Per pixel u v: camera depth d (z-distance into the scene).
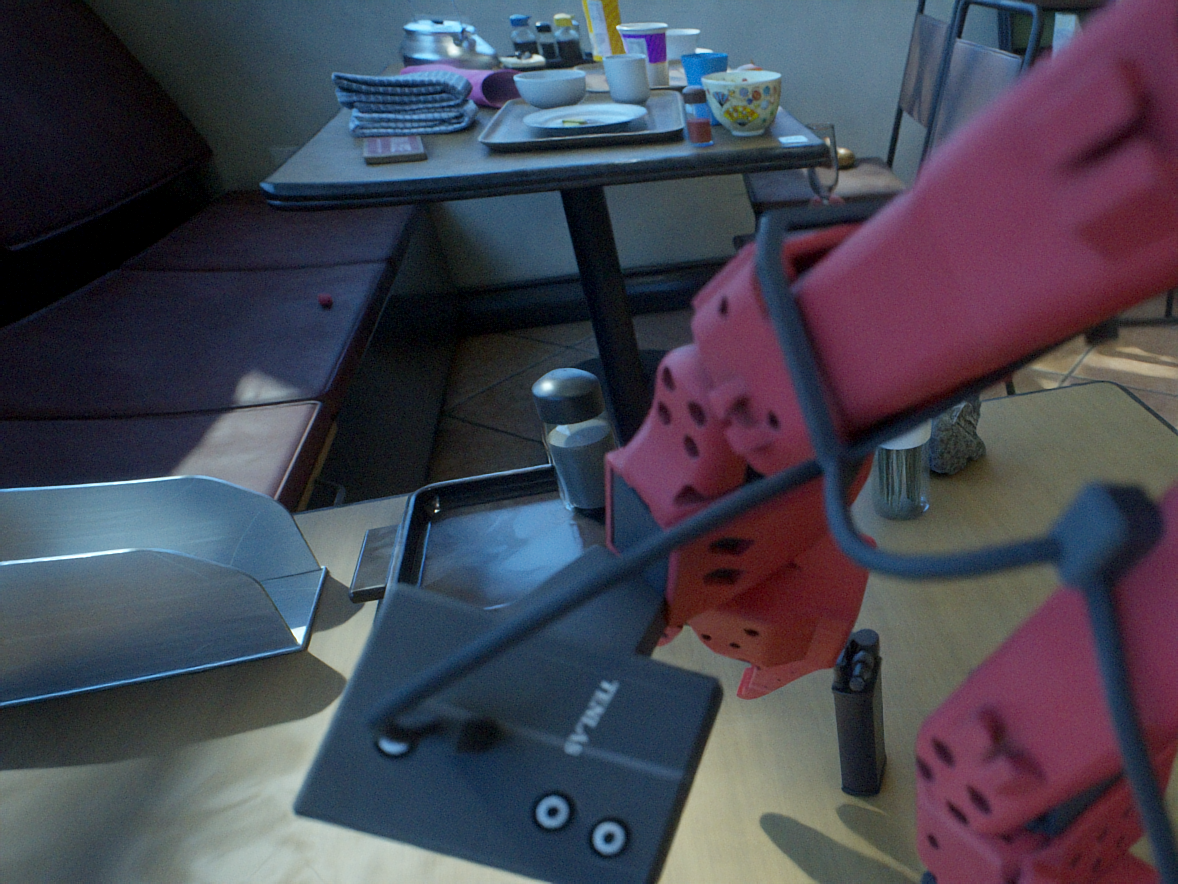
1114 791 0.166
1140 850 0.315
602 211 1.523
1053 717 0.116
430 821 0.157
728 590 0.219
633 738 0.167
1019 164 0.083
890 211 0.107
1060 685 0.112
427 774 0.158
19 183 1.526
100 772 0.347
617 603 0.194
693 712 0.170
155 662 0.382
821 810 0.329
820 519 0.222
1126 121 0.069
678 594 0.202
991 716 0.126
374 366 1.551
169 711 0.371
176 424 1.174
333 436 1.260
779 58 2.395
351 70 2.112
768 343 0.139
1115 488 0.094
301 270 1.705
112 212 1.812
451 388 2.253
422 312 1.995
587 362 2.320
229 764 0.347
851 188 2.037
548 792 0.162
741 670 0.390
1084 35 0.074
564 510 0.486
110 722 0.367
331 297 1.532
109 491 0.394
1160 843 0.103
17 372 1.268
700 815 0.328
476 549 0.456
